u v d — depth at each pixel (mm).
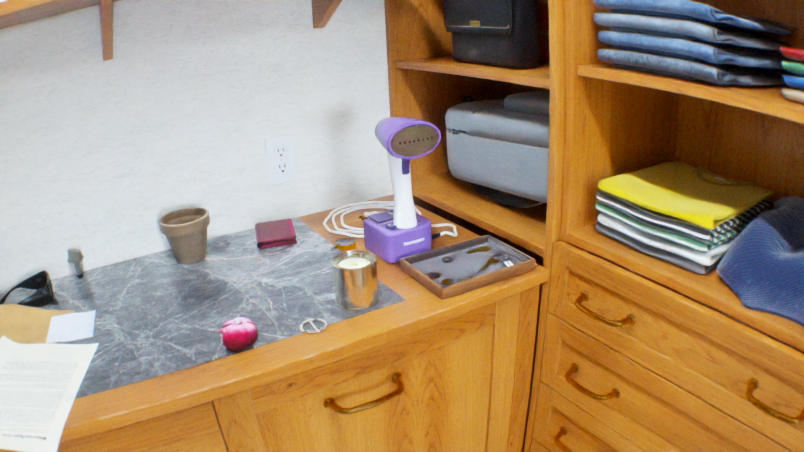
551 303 1047
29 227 1017
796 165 860
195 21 1089
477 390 1076
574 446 1074
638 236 884
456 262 1068
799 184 862
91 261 1120
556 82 902
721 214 774
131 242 1162
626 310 889
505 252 1098
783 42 779
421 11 1344
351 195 1428
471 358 1035
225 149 1220
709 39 674
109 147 1074
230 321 845
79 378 738
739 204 824
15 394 675
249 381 769
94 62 999
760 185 949
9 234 992
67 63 966
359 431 946
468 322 988
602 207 951
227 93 1182
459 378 1036
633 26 785
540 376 1128
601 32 851
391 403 964
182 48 1094
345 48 1295
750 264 728
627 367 898
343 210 1379
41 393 690
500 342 1053
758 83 717
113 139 1074
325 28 1252
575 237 980
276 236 1196
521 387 1139
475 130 1211
